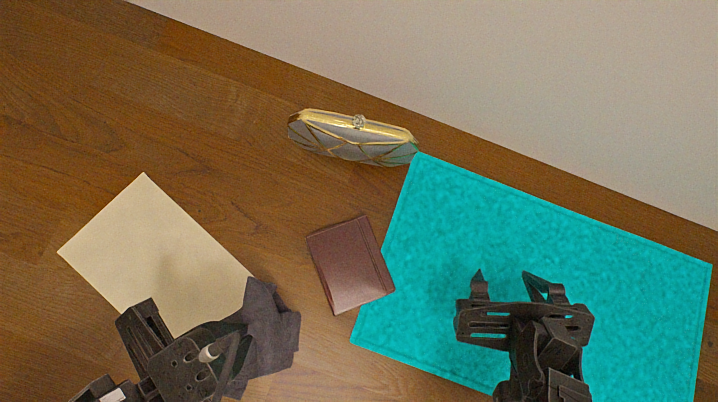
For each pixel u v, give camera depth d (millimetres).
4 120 681
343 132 630
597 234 740
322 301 674
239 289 663
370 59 663
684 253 755
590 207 754
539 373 426
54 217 658
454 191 729
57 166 674
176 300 650
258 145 715
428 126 754
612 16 451
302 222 696
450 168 737
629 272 732
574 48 507
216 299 657
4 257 639
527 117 660
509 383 529
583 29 478
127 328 428
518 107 645
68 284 640
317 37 657
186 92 721
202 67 733
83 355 622
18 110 686
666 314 723
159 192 681
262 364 510
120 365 625
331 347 661
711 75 476
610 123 606
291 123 643
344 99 748
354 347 664
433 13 533
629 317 715
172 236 669
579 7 455
